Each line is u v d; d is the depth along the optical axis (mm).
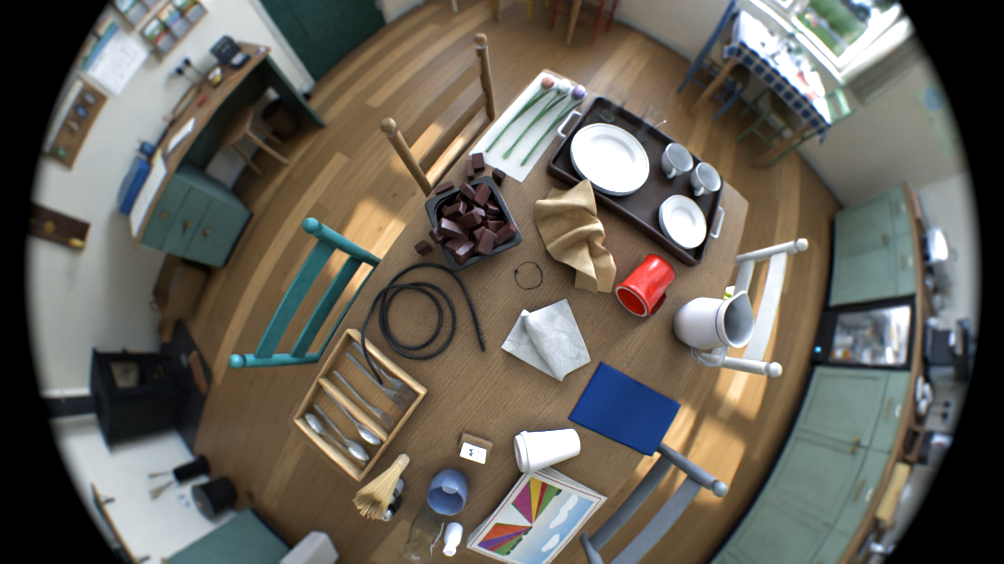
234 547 642
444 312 581
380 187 1446
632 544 410
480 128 813
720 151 1540
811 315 1315
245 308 1305
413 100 1571
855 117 884
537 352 564
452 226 524
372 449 513
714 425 1199
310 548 869
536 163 648
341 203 1429
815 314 1316
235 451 1114
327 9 1234
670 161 583
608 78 1632
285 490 1090
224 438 1125
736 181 1496
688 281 597
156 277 1071
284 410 1199
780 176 1531
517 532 466
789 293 1347
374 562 1017
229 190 1347
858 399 694
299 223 1408
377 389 541
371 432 520
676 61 1724
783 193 1500
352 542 1043
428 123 587
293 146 1520
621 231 618
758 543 736
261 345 449
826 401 928
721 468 1139
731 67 1052
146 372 863
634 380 551
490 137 662
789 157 1581
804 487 732
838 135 1131
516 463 520
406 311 580
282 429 1174
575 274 598
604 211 627
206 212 1012
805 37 848
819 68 894
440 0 1855
